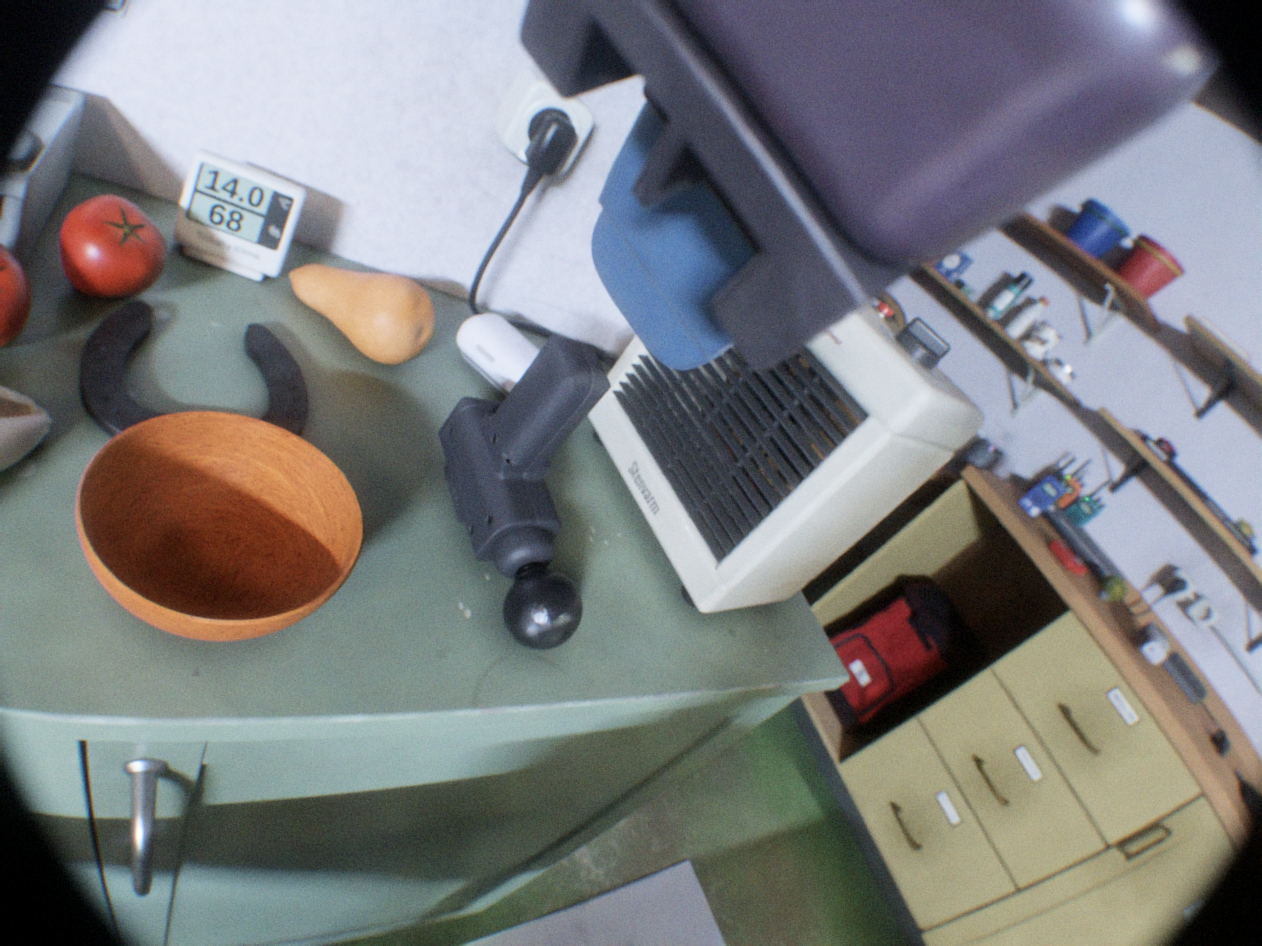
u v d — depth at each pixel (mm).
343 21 421
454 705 315
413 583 354
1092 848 1158
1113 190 1730
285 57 423
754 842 1451
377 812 445
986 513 1770
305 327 453
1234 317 1443
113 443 242
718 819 1442
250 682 262
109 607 244
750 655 490
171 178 450
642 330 136
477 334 520
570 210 604
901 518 2127
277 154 471
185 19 375
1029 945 1196
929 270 1970
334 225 531
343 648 301
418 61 461
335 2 409
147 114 409
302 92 445
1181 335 1547
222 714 245
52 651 217
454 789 461
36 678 206
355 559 278
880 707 1716
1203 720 1249
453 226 573
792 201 57
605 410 557
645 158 102
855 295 58
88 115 388
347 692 287
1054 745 1266
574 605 354
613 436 547
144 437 260
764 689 476
